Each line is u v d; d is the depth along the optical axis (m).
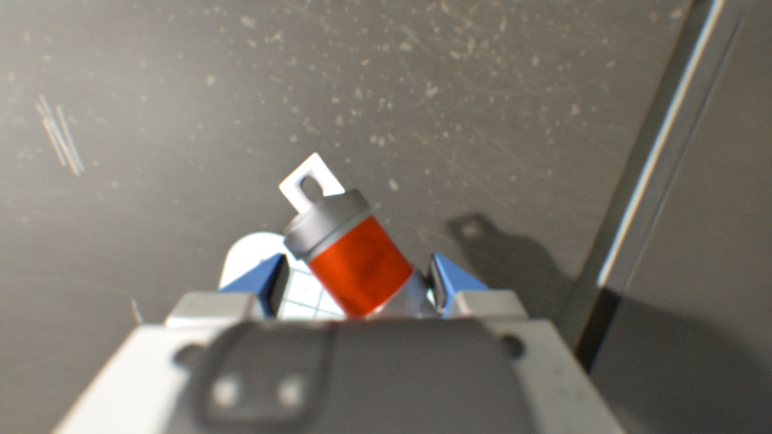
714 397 0.226
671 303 0.214
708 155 0.199
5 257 0.196
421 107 0.190
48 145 0.187
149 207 0.194
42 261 0.197
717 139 0.198
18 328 0.203
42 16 0.177
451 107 0.190
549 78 0.190
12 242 0.195
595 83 0.191
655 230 0.206
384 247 0.103
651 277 0.210
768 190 0.204
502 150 0.195
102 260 0.198
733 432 0.230
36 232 0.194
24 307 0.201
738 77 0.193
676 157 0.204
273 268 0.099
